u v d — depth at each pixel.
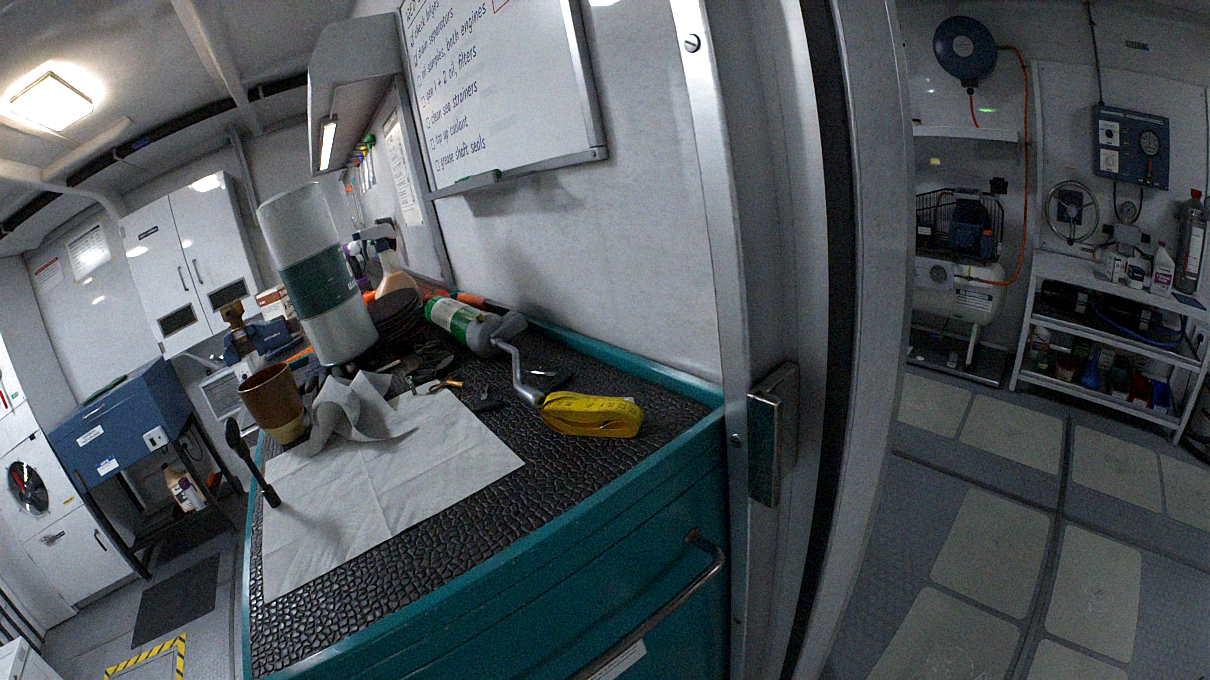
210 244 1.536
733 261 0.267
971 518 1.140
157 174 1.355
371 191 1.486
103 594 1.091
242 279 1.690
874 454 0.364
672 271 0.389
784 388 0.304
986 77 1.428
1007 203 1.638
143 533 1.337
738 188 0.246
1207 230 0.680
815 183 0.244
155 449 1.307
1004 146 1.524
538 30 0.370
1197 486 0.652
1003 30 1.220
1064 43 0.993
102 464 1.109
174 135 1.141
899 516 1.264
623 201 0.401
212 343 1.829
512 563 0.249
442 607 0.223
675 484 0.330
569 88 0.376
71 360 1.182
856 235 0.237
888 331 0.306
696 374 0.421
